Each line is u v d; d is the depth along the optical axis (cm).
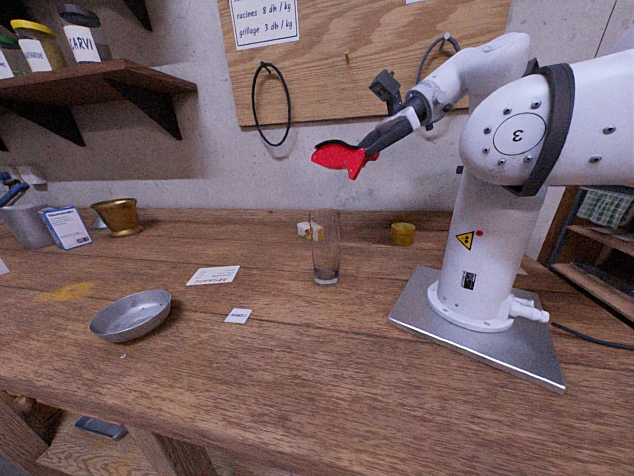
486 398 25.5
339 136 71.6
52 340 36.9
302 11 59.9
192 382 28.9
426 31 56.0
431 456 21.0
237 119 76.6
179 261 61.8
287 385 27.9
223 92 74.1
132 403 26.9
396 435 22.6
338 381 28.1
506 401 25.1
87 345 35.6
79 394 28.2
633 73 15.0
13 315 43.5
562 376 26.1
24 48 62.9
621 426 22.5
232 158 82.7
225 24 64.9
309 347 33.1
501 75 34.0
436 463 20.5
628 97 15.2
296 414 24.8
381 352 31.7
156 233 85.0
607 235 153.3
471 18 53.4
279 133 75.4
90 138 93.1
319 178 78.5
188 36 69.7
